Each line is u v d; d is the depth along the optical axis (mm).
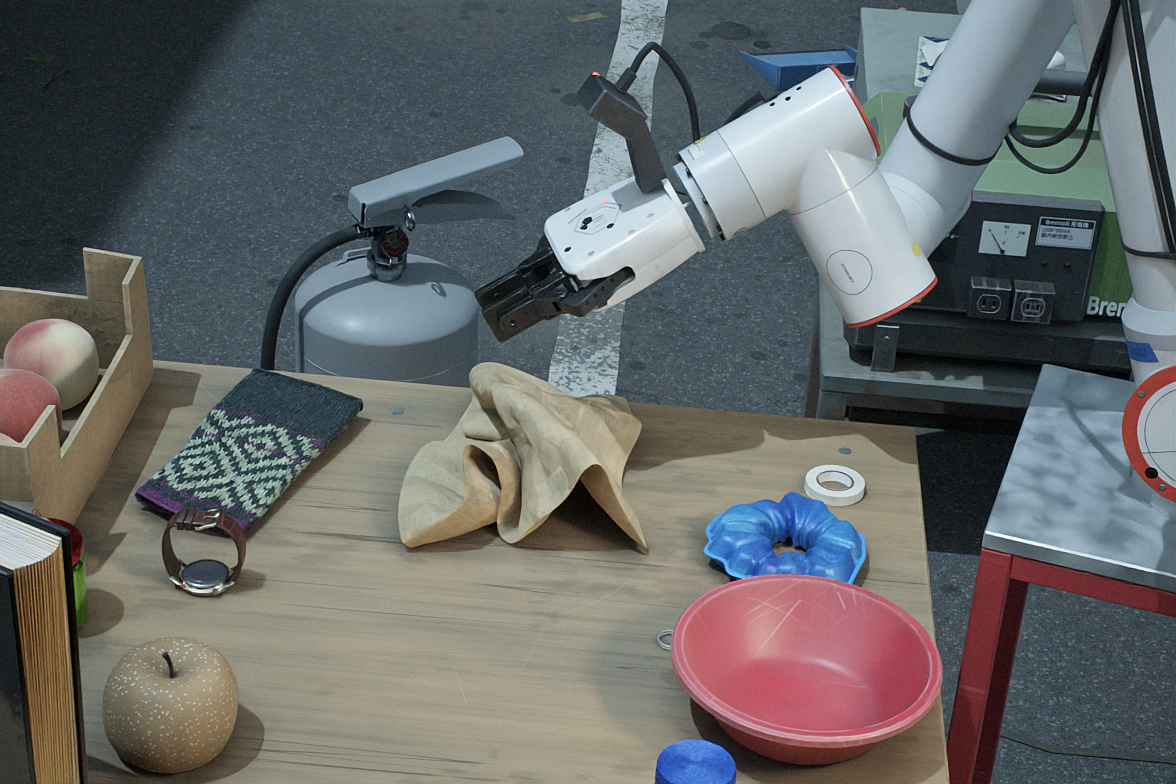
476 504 1628
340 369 2342
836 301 1710
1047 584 1705
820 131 1652
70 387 1733
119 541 1625
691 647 1479
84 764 1299
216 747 1400
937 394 2915
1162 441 1558
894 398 3360
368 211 2309
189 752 1385
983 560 1713
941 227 1747
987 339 2892
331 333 2328
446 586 1598
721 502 1715
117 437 1730
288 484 1684
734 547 1623
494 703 1485
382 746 1441
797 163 1656
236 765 1417
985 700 1782
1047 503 1740
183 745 1379
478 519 1638
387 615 1564
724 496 1723
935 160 1721
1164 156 1459
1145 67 1433
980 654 1756
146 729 1372
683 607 1592
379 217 2322
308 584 1591
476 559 1630
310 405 1764
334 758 1428
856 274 1679
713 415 1828
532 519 1628
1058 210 2777
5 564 1189
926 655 1471
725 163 1657
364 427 1781
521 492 1668
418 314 2338
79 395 1745
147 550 1617
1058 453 1806
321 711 1468
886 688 1498
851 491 1724
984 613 1736
